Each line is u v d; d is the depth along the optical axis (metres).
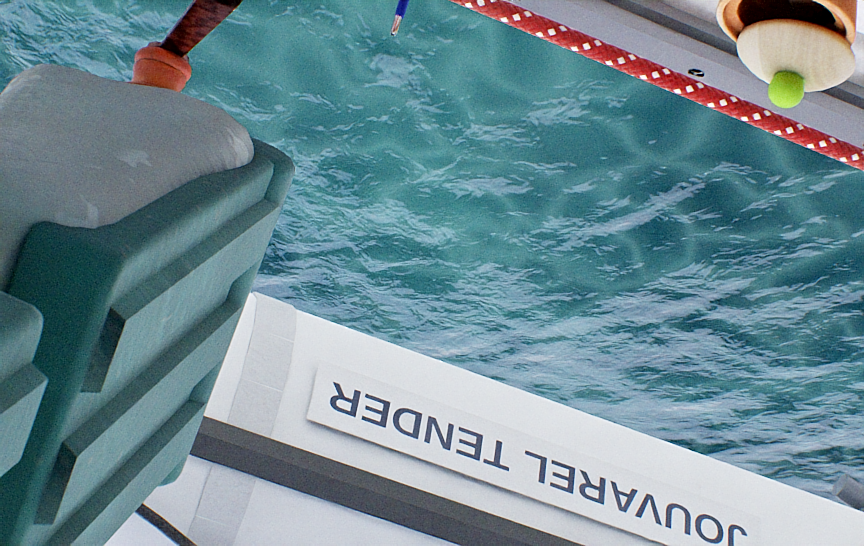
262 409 1.599
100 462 0.064
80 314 0.057
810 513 1.813
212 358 0.079
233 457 1.565
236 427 1.577
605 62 0.777
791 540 1.757
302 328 1.709
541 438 1.715
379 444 1.629
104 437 0.062
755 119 0.790
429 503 1.606
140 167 0.066
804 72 0.686
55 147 0.064
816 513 1.820
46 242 0.057
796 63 0.683
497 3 0.764
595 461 1.712
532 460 1.681
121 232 0.060
